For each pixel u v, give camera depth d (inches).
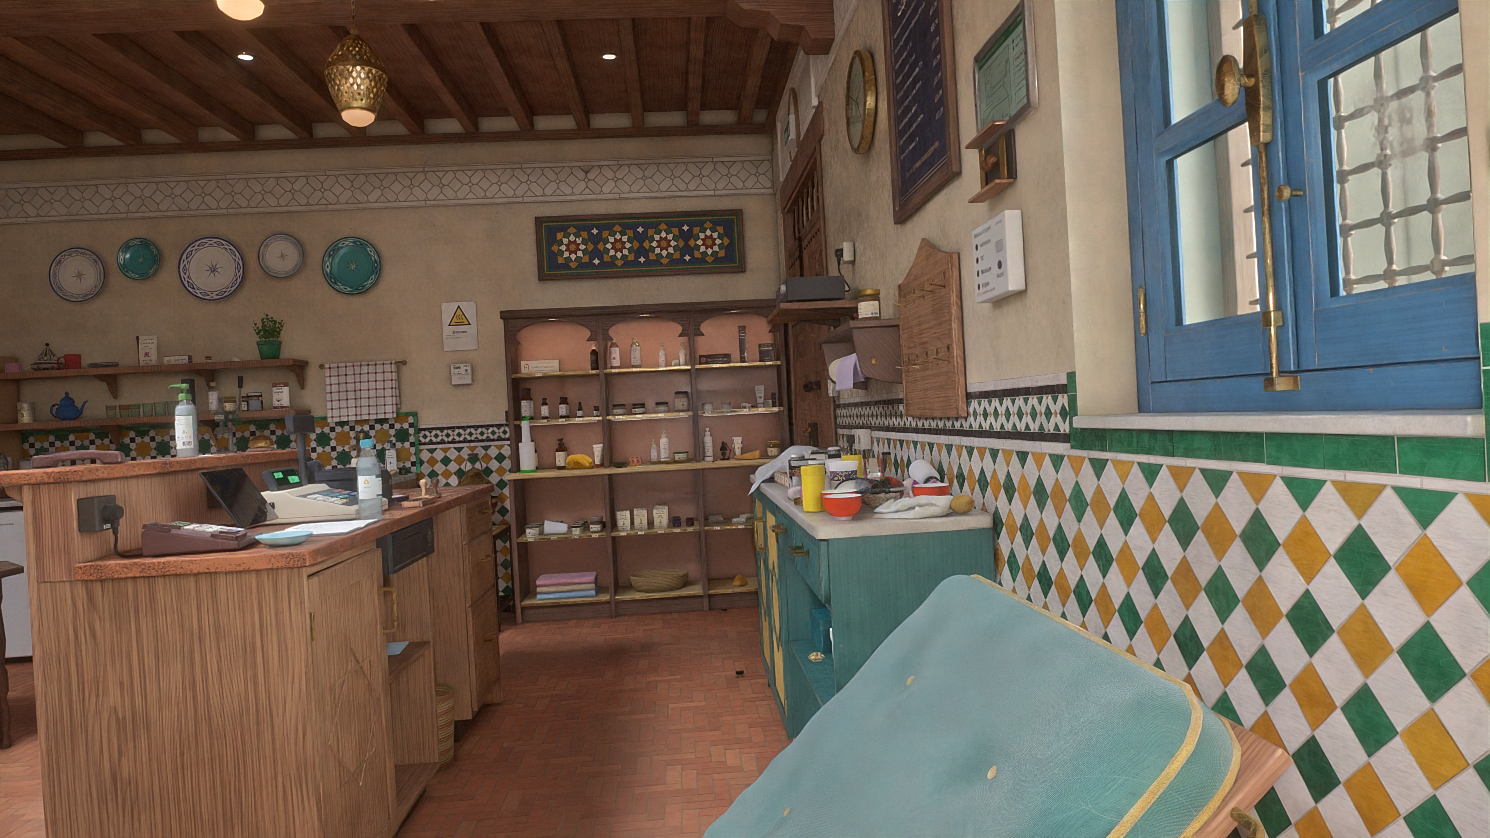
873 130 117.06
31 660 192.84
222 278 214.24
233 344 214.81
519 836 98.76
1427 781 33.36
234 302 214.83
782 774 53.62
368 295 217.28
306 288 216.15
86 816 72.13
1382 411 38.28
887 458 119.22
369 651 88.54
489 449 219.53
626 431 221.59
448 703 119.92
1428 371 37.51
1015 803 33.73
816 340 171.87
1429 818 33.27
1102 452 58.46
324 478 109.97
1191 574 48.70
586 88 204.41
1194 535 48.27
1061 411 64.29
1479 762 31.01
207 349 214.29
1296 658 40.45
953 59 83.08
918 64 93.49
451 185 218.40
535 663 171.04
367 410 214.64
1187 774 30.58
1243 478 43.72
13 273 210.72
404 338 217.96
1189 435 48.22
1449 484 31.75
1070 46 61.60
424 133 218.36
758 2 135.62
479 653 133.74
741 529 223.81
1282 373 49.21
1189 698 32.37
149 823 72.52
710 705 140.75
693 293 223.50
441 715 118.75
